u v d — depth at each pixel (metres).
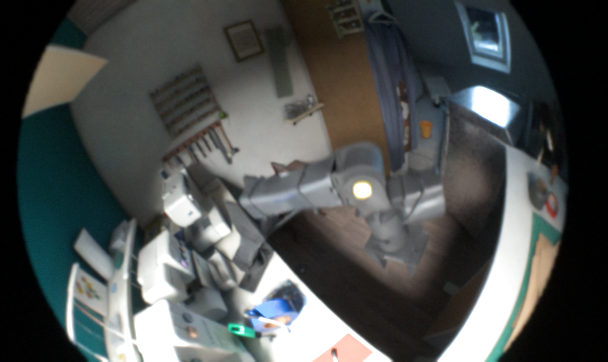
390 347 0.684
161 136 1.072
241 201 0.318
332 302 1.136
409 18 1.537
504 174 0.554
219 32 1.029
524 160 0.266
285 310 0.401
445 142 1.092
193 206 0.713
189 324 0.292
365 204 0.229
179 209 0.676
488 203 0.738
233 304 0.550
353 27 0.891
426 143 1.456
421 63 2.363
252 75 1.300
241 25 1.079
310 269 1.429
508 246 0.178
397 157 1.221
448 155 1.091
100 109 0.708
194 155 1.220
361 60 1.033
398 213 0.246
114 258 0.526
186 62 0.995
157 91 0.913
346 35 0.976
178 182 0.800
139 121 0.940
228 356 0.311
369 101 1.207
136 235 0.992
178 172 0.911
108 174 0.874
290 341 0.398
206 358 0.270
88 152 0.714
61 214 0.290
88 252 0.347
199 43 0.987
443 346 0.396
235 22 1.054
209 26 0.967
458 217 1.119
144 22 0.659
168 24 0.786
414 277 1.024
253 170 1.571
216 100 1.221
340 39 1.035
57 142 0.342
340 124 1.618
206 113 1.153
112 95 0.742
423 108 1.982
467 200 0.975
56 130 0.329
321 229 1.726
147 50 0.785
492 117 0.583
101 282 0.379
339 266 1.363
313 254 1.538
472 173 0.869
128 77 0.777
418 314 0.786
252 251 0.448
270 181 0.321
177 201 0.668
